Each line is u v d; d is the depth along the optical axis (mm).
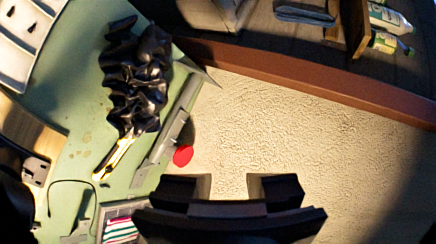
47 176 130
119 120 299
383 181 251
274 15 599
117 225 286
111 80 258
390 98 264
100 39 235
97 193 256
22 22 87
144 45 287
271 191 78
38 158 120
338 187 307
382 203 221
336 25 466
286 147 408
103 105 270
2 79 66
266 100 483
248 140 454
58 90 176
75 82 206
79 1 173
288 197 72
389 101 263
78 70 208
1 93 63
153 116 341
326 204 299
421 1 338
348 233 226
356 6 390
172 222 52
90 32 212
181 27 721
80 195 209
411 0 370
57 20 148
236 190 404
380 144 300
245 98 509
